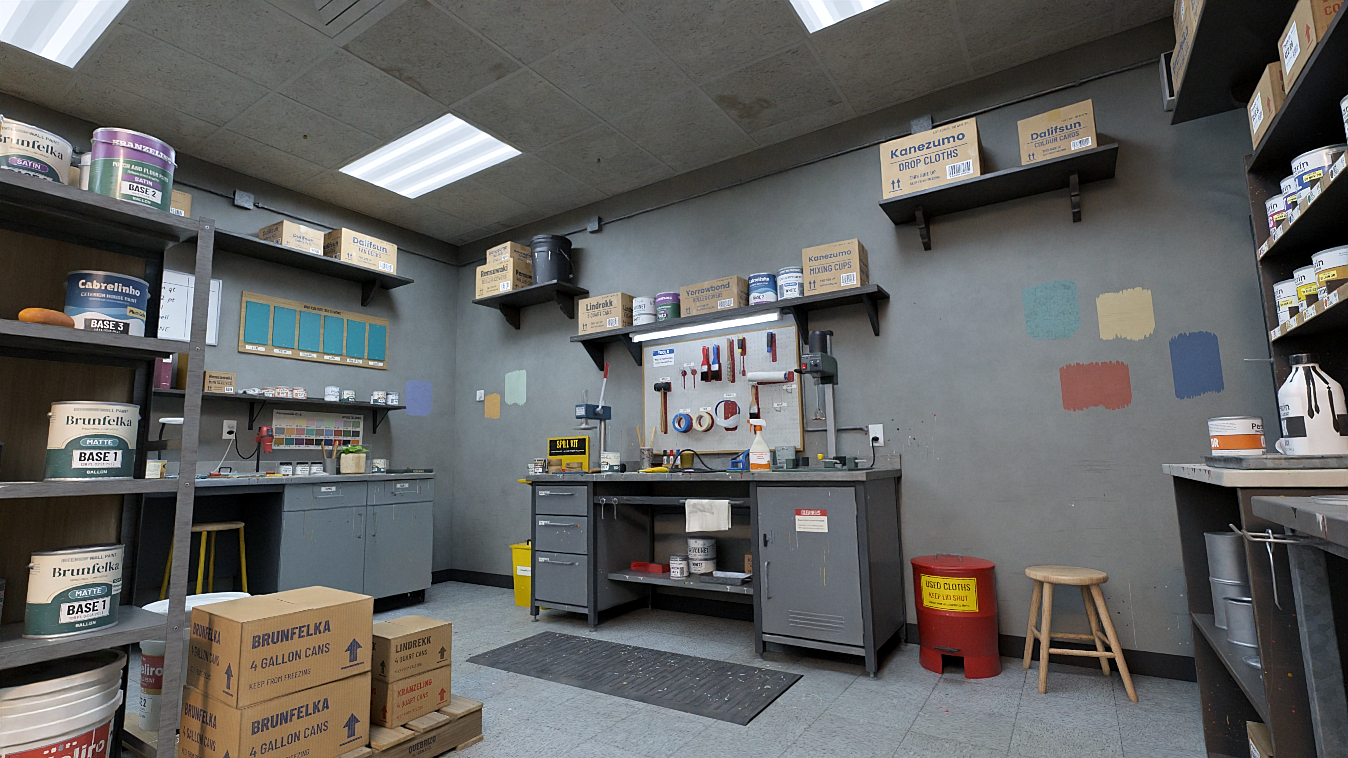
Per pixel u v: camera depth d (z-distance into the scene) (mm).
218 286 3868
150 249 1878
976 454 3030
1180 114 2310
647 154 3919
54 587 1438
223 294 3895
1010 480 2939
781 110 3458
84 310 1617
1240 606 1483
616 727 2193
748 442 3689
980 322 3076
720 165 4018
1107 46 2889
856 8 2687
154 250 1887
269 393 3969
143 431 1842
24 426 1644
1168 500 2610
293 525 3577
